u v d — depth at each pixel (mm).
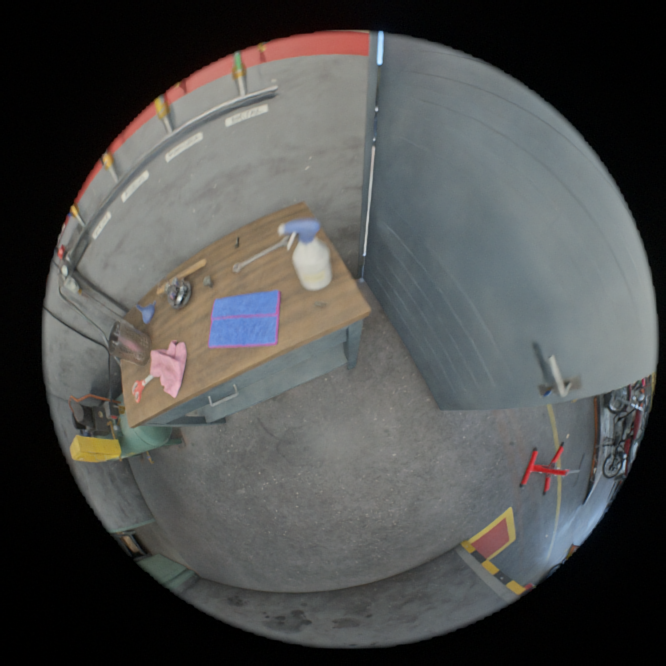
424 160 430
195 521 893
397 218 755
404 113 323
